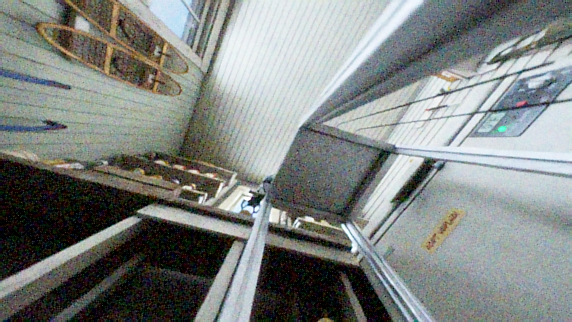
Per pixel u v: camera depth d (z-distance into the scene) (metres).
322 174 0.541
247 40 1.482
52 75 0.666
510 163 0.227
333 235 0.978
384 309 0.676
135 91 1.012
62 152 0.820
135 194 0.508
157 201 0.516
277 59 1.541
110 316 0.452
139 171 0.989
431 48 0.062
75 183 0.495
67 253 0.305
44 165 0.501
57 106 0.723
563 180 0.276
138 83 0.974
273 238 0.516
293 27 1.466
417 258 0.427
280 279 0.621
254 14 1.422
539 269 0.257
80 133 0.853
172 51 1.088
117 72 0.845
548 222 0.270
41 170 0.482
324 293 0.646
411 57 0.072
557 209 0.268
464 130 0.474
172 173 1.144
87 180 0.494
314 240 0.566
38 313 0.417
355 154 0.521
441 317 0.333
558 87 0.334
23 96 0.624
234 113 1.681
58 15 0.608
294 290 0.614
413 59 0.071
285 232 0.555
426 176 0.515
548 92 0.344
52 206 0.519
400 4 0.062
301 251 0.495
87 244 0.333
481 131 0.427
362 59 0.078
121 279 0.496
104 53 0.785
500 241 0.309
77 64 0.718
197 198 0.897
